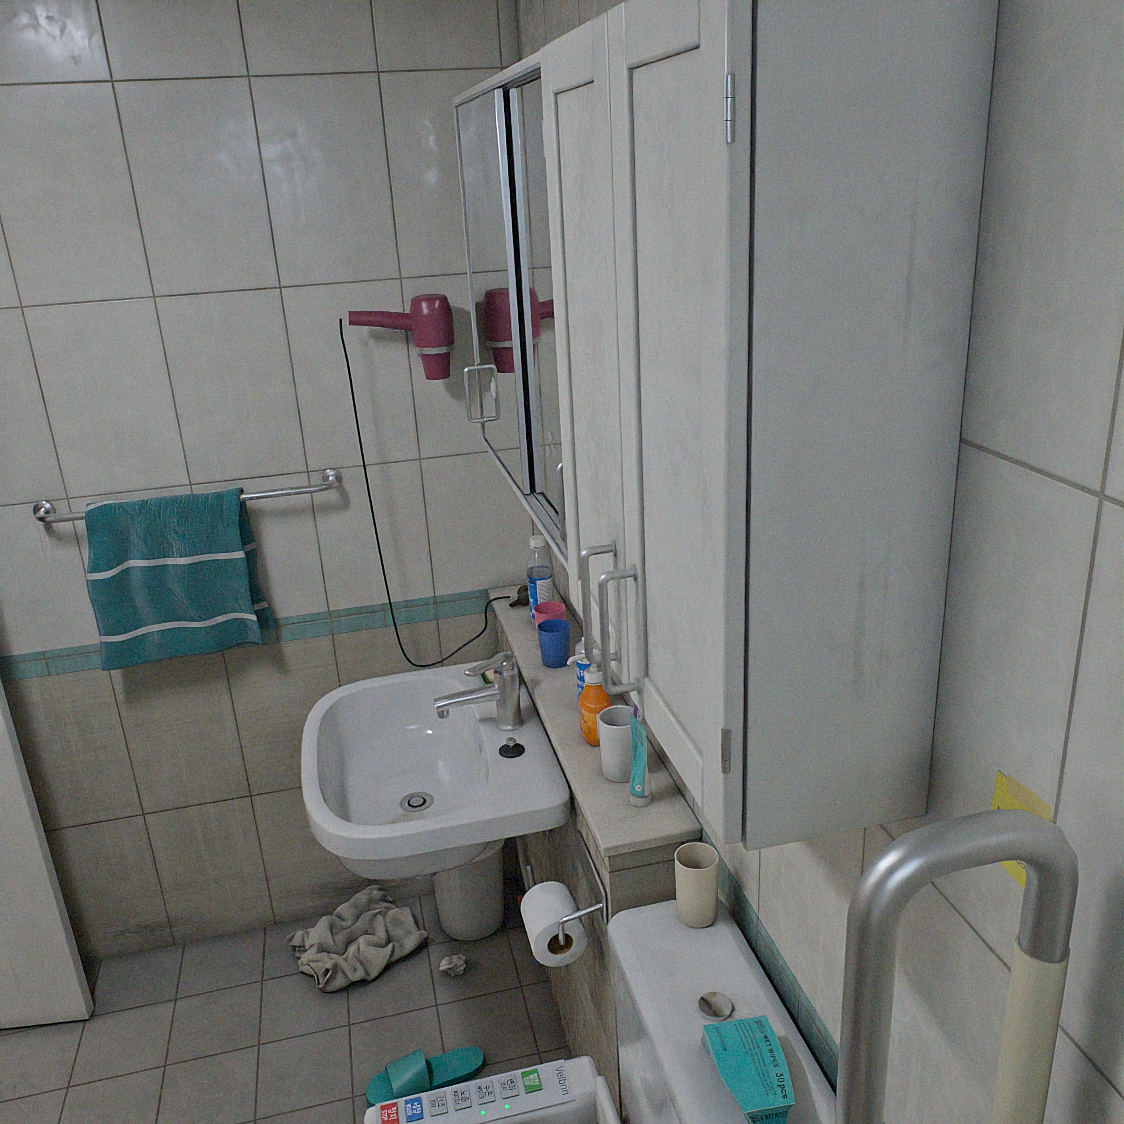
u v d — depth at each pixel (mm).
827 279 703
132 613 2192
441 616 2458
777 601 782
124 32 1904
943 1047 920
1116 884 669
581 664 1854
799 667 808
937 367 747
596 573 1205
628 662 1091
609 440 1042
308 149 2044
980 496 758
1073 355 643
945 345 742
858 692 831
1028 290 676
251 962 2521
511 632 2225
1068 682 689
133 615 2194
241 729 2436
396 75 2037
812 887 1165
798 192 677
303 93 2008
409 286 2181
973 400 751
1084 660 671
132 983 2475
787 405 728
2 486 2123
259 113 2002
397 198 2115
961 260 722
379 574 2385
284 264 2107
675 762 962
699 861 1423
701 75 682
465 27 2037
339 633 2412
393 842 1671
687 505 847
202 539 2163
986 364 730
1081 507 655
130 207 2004
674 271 803
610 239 943
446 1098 1576
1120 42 574
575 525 1263
